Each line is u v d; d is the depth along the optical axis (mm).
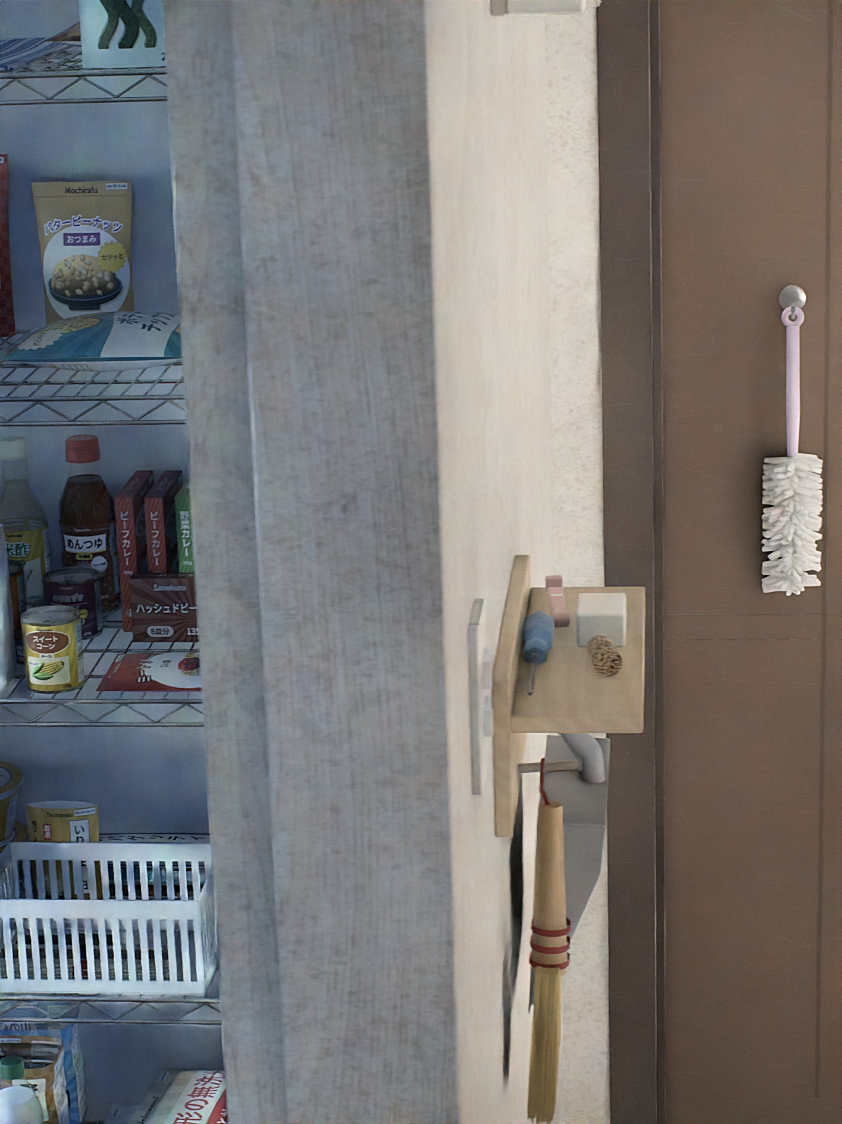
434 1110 1603
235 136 1464
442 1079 1596
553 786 2263
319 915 1572
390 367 1472
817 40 3062
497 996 2035
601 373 3086
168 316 2914
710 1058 3449
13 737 3292
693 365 3186
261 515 1503
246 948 1607
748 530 3239
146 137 3059
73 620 2858
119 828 3315
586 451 3120
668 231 3142
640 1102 3353
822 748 3310
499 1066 2056
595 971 3312
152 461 3172
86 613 3044
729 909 3386
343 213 1449
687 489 3231
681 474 3226
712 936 3399
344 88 1429
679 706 3313
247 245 1459
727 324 3168
